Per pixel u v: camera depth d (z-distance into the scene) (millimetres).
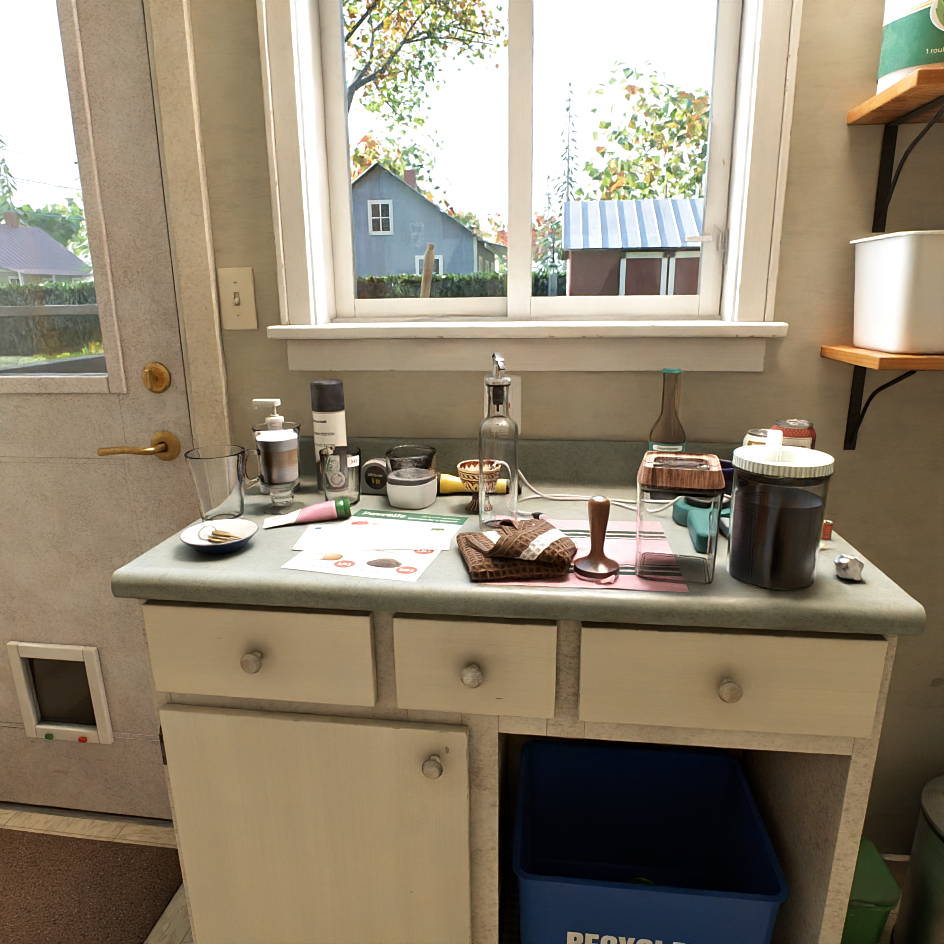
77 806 1649
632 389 1206
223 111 1172
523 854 1138
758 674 806
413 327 1184
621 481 1233
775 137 1058
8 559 1486
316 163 1221
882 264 980
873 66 1028
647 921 1017
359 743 907
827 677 795
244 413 1315
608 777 1321
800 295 1129
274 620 874
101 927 1341
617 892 1007
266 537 999
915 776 1331
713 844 1321
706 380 1185
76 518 1435
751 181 1079
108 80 1185
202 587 853
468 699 867
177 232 1223
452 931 974
